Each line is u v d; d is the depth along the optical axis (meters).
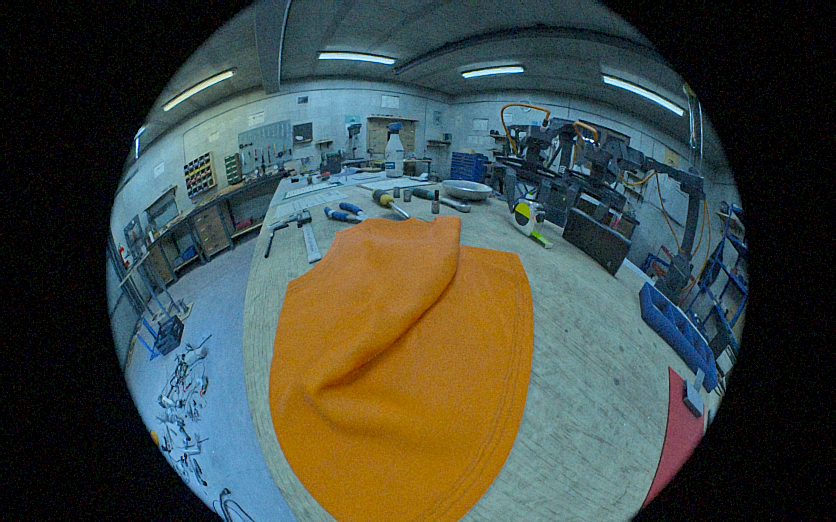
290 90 1.460
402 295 0.146
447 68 1.860
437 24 0.687
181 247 1.215
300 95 1.645
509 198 0.317
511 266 0.216
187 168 0.757
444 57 1.480
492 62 1.412
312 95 1.782
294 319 0.133
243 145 1.485
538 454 0.060
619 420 0.056
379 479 0.052
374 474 0.054
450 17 0.546
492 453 0.065
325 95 1.926
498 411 0.087
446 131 3.944
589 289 0.188
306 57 0.898
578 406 0.080
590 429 0.062
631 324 0.133
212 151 1.074
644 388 0.065
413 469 0.059
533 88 1.898
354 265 0.199
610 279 0.210
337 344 0.098
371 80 2.189
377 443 0.069
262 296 0.151
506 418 0.082
